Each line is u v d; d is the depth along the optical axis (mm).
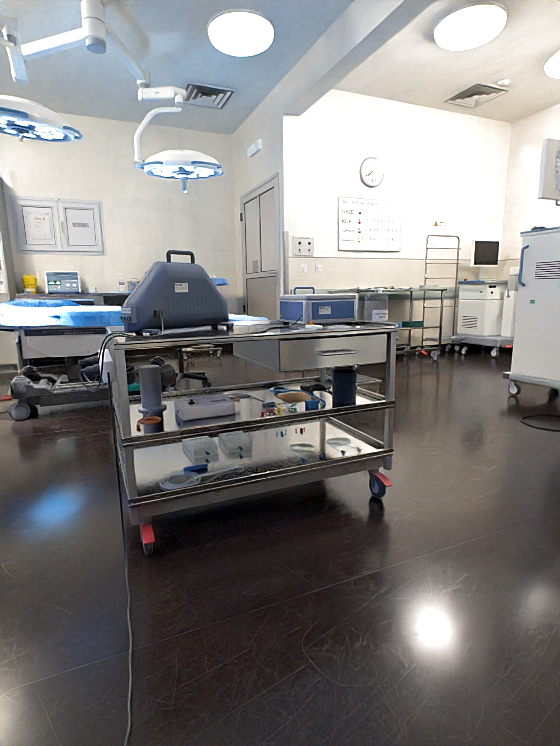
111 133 5417
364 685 936
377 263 5292
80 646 1055
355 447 1799
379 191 5131
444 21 3478
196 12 3369
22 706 903
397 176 5194
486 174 5731
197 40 3742
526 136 5572
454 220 5650
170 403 1777
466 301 5649
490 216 5884
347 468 1708
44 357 5125
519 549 1413
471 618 1121
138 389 3263
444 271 5729
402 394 3538
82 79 4379
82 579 1304
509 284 5297
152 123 5538
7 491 1904
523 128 5598
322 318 1764
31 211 5211
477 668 973
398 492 1826
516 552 1397
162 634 1087
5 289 4714
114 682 955
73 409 3260
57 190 5292
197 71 4264
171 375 3332
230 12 3344
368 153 4987
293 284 4894
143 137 5568
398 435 2542
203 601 1201
